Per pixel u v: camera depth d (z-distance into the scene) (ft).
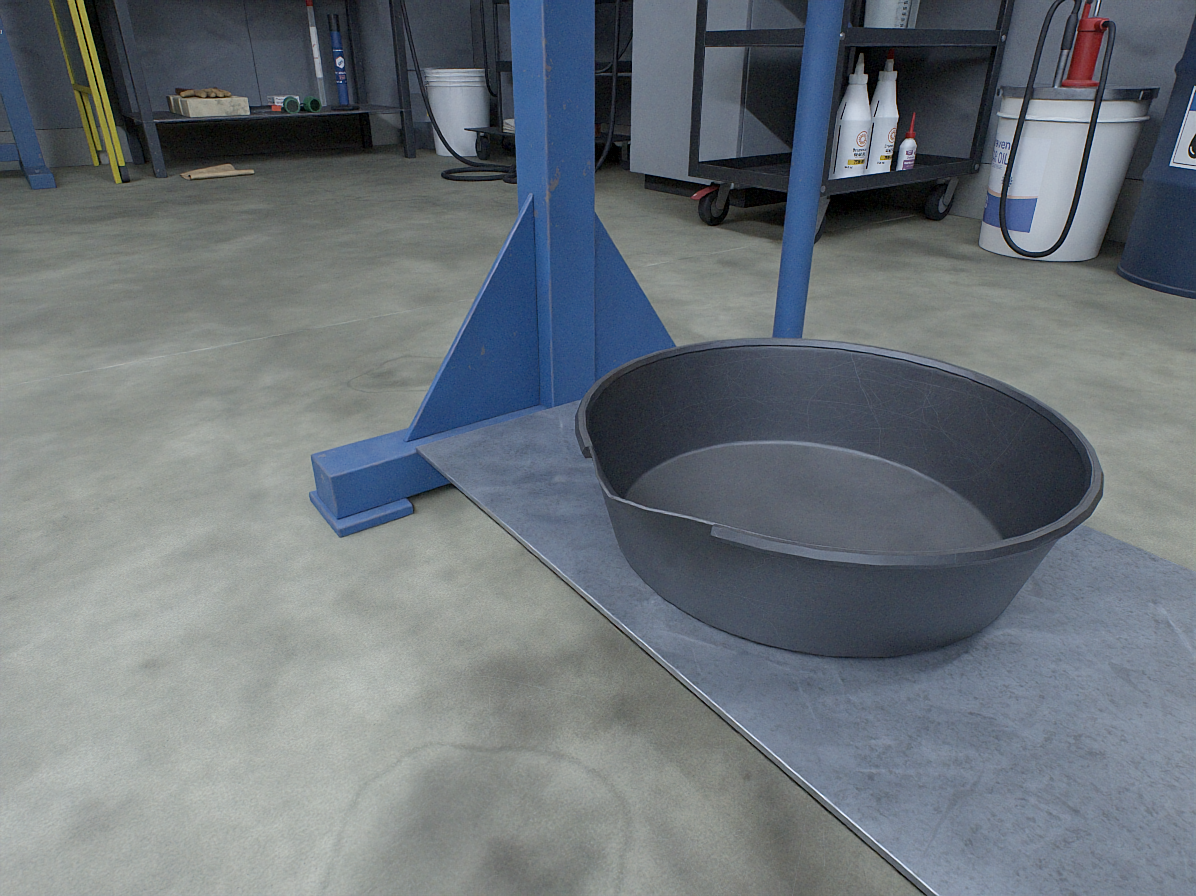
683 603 1.815
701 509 2.247
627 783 1.689
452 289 5.213
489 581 2.335
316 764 1.737
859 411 2.532
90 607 2.231
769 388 2.590
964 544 2.083
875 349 2.479
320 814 1.623
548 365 2.874
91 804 1.646
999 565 1.548
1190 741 1.504
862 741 1.507
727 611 1.720
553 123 2.503
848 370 2.528
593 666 2.011
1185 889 1.239
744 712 1.574
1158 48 5.875
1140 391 3.619
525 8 2.412
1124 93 5.250
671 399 2.493
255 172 10.351
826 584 1.549
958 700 1.601
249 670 2.002
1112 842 1.313
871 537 2.115
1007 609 1.861
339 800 1.653
